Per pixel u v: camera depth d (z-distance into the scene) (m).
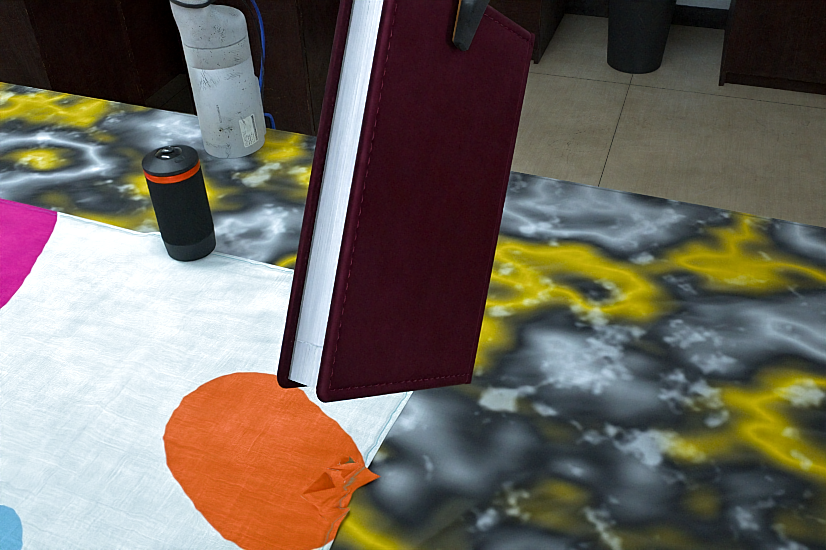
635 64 3.023
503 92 0.468
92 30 2.274
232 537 0.704
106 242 1.052
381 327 0.411
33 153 1.243
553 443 0.775
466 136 0.444
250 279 0.983
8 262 1.025
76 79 2.251
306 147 1.228
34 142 1.270
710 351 0.864
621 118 2.786
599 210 1.075
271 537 0.703
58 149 1.250
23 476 0.761
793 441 0.766
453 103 0.427
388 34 0.372
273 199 1.120
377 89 0.373
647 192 2.425
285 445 0.782
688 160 2.560
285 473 0.756
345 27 0.388
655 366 0.849
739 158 2.561
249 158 1.209
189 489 0.745
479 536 0.698
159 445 0.786
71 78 2.231
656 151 2.609
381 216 0.394
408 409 0.814
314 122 2.569
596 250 1.007
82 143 1.262
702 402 0.808
